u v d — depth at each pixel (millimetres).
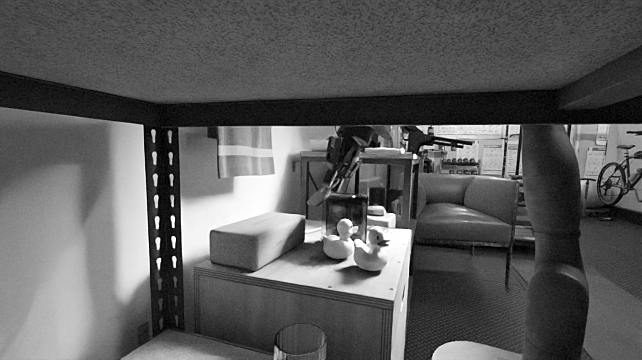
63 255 417
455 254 2601
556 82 289
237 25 182
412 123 376
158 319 522
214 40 207
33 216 383
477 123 346
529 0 145
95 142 448
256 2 154
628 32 177
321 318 510
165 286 533
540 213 565
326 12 163
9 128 356
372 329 483
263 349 554
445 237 1960
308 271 576
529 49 208
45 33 203
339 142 595
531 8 153
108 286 480
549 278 540
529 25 171
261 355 473
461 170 7338
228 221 765
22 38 213
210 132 615
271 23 178
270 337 547
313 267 598
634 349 1311
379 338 481
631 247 2983
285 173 1057
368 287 512
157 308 519
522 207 5487
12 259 366
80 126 428
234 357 467
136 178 515
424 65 249
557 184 533
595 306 1699
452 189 2421
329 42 205
